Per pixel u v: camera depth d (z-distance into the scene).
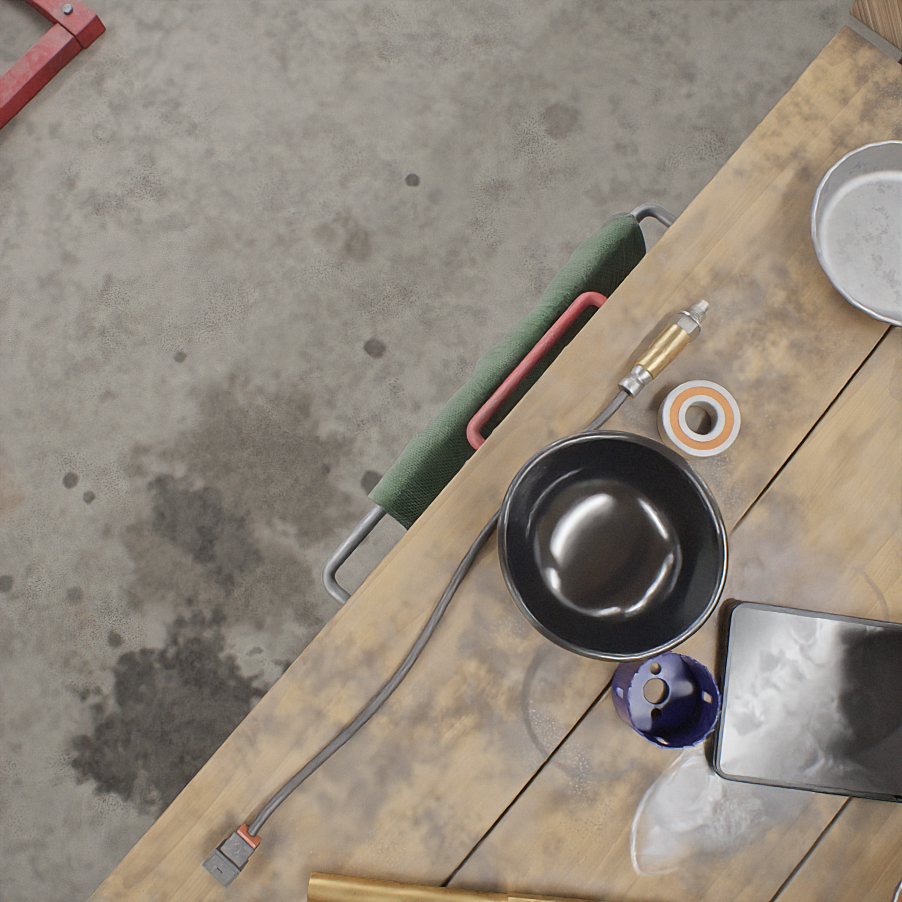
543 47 1.452
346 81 1.444
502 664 0.452
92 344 1.369
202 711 1.269
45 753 1.260
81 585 1.303
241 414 1.346
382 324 1.369
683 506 0.423
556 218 1.397
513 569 0.410
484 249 1.389
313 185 1.411
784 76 1.438
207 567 1.305
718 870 0.432
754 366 0.478
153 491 1.326
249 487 1.326
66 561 1.309
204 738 1.262
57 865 1.232
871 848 0.433
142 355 1.364
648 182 1.406
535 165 1.413
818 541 0.461
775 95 1.432
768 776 0.431
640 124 1.425
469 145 1.421
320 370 1.357
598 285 0.682
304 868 0.435
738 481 0.467
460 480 0.469
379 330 1.367
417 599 0.458
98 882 1.227
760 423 0.472
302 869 0.435
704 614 0.391
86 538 1.315
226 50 1.458
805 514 0.463
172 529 1.316
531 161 1.415
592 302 0.572
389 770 0.443
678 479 0.414
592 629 0.420
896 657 0.440
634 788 0.440
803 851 0.433
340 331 1.367
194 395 1.352
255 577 1.302
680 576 0.425
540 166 1.413
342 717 0.448
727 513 0.464
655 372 0.464
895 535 0.461
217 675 1.278
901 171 0.483
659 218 0.693
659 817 0.437
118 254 1.395
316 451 1.335
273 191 1.410
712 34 1.453
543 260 1.384
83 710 1.270
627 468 0.433
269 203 1.407
